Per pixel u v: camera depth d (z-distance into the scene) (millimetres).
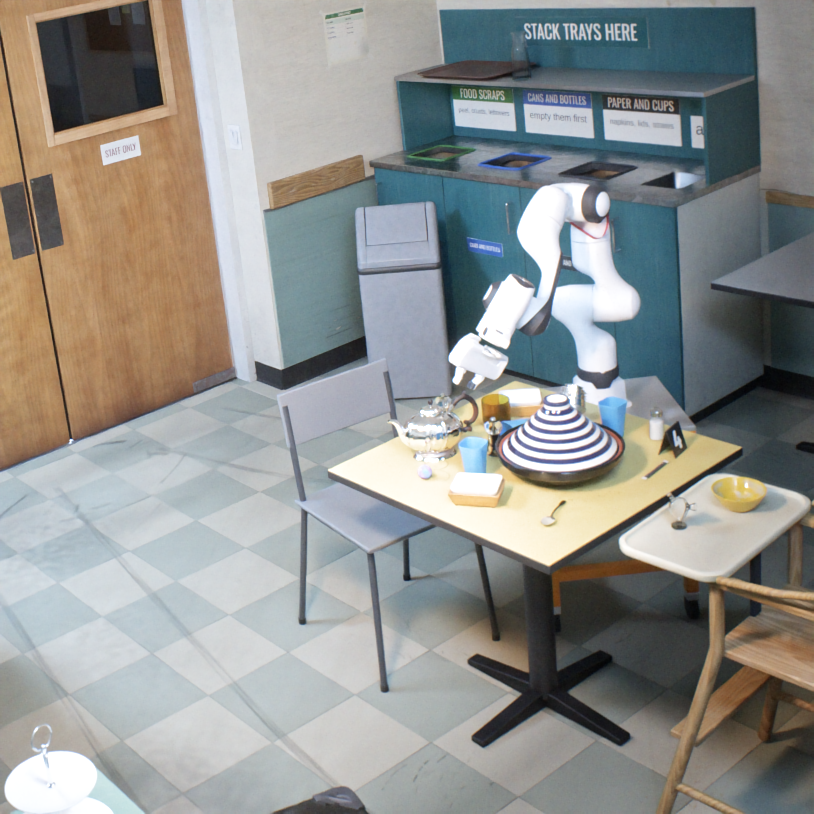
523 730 3304
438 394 5471
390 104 6002
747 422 4782
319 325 5924
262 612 4079
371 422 5362
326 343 5961
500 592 3962
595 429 3073
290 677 3711
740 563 2599
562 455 3016
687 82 4780
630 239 4771
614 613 3743
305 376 5921
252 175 5646
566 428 3046
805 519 2750
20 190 5344
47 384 5531
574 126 5527
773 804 2874
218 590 4253
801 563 2801
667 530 2783
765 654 2597
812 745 3039
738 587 2515
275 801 3199
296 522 4625
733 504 2776
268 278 5742
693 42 4917
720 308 4804
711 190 4659
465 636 3765
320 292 5902
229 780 3308
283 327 5808
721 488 2860
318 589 4159
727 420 4827
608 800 2994
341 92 5831
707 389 4825
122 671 3877
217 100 5709
